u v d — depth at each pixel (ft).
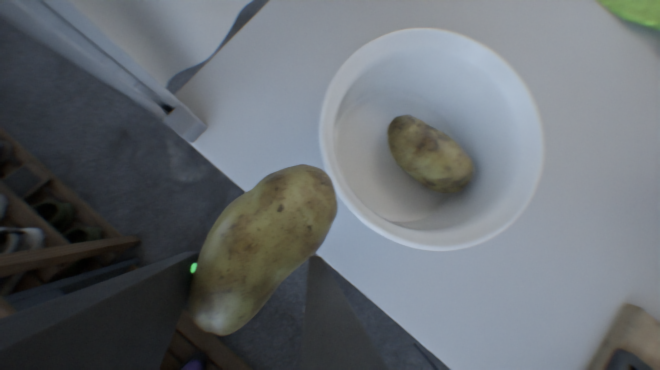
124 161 3.311
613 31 1.125
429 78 0.892
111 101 3.408
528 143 0.728
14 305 1.744
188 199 3.287
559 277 0.968
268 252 0.387
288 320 3.152
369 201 0.950
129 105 3.412
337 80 0.704
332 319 0.216
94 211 3.014
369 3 1.084
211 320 0.369
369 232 0.956
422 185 0.968
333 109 0.717
